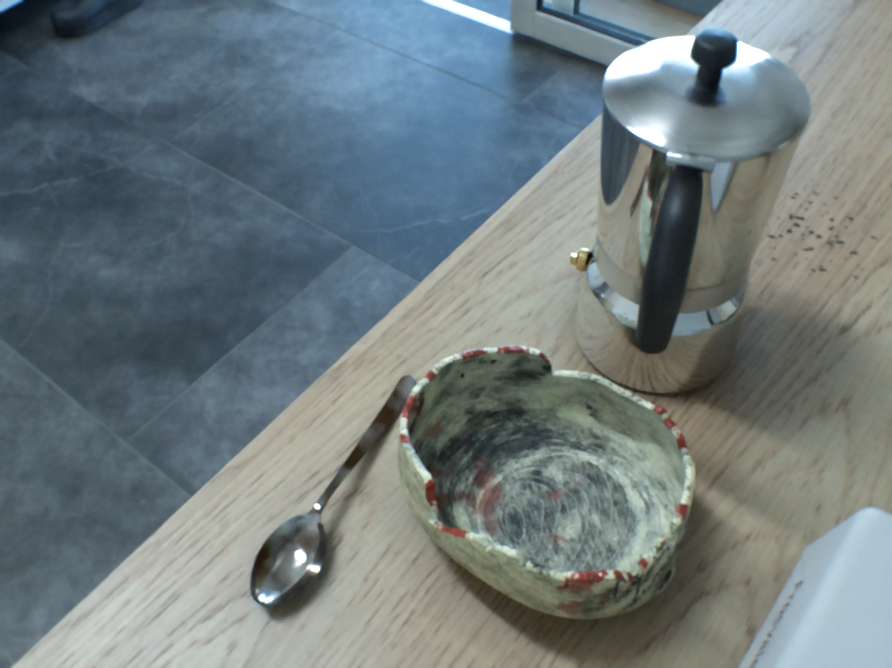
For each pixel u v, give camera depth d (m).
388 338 0.477
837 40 0.647
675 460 0.378
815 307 0.478
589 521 0.393
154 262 1.814
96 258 1.830
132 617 0.380
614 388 0.384
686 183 0.329
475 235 0.526
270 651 0.368
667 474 0.391
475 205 1.884
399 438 0.366
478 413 0.419
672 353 0.421
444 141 2.031
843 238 0.512
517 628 0.370
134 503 1.446
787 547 0.388
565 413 0.416
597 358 0.450
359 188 1.937
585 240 0.519
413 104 2.130
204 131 2.099
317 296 1.731
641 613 0.372
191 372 1.621
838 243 0.508
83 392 1.601
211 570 0.393
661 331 0.349
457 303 0.491
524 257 0.512
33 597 1.344
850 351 0.458
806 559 0.357
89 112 2.174
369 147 2.029
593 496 0.401
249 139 2.070
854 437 0.423
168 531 0.407
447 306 0.490
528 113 2.087
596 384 0.388
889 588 0.310
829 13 0.672
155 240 1.857
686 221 0.323
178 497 1.450
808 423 0.430
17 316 1.732
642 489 0.398
